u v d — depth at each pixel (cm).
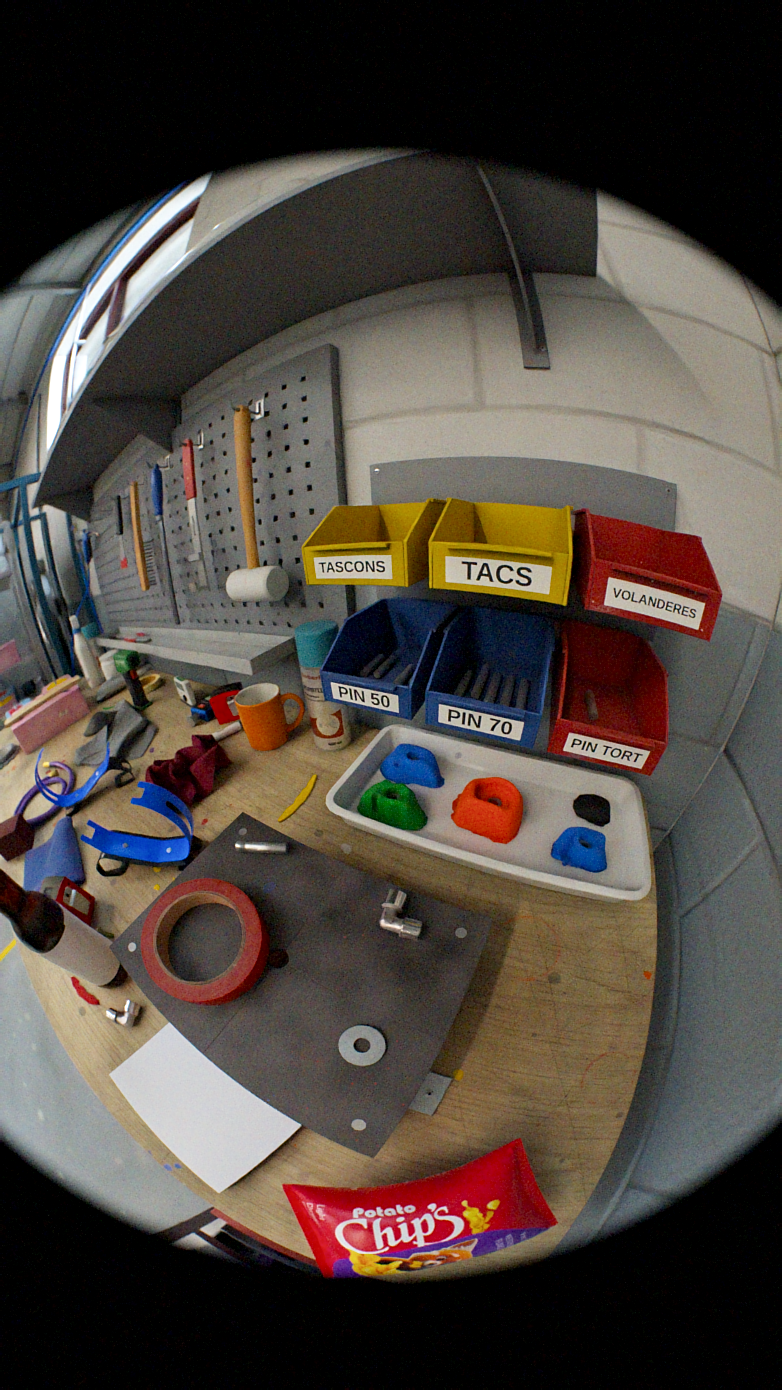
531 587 20.1
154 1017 16.6
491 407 25.3
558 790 41.2
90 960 15.7
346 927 20.7
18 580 68.8
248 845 26.1
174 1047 13.9
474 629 39.1
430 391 26.4
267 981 16.7
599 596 18.0
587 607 18.8
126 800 42.2
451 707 28.4
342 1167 6.8
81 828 36.0
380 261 10.6
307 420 34.4
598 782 38.4
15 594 94.4
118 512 55.5
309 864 25.7
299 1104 9.0
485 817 35.2
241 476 36.4
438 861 34.3
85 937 16.6
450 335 20.2
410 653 43.5
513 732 26.7
